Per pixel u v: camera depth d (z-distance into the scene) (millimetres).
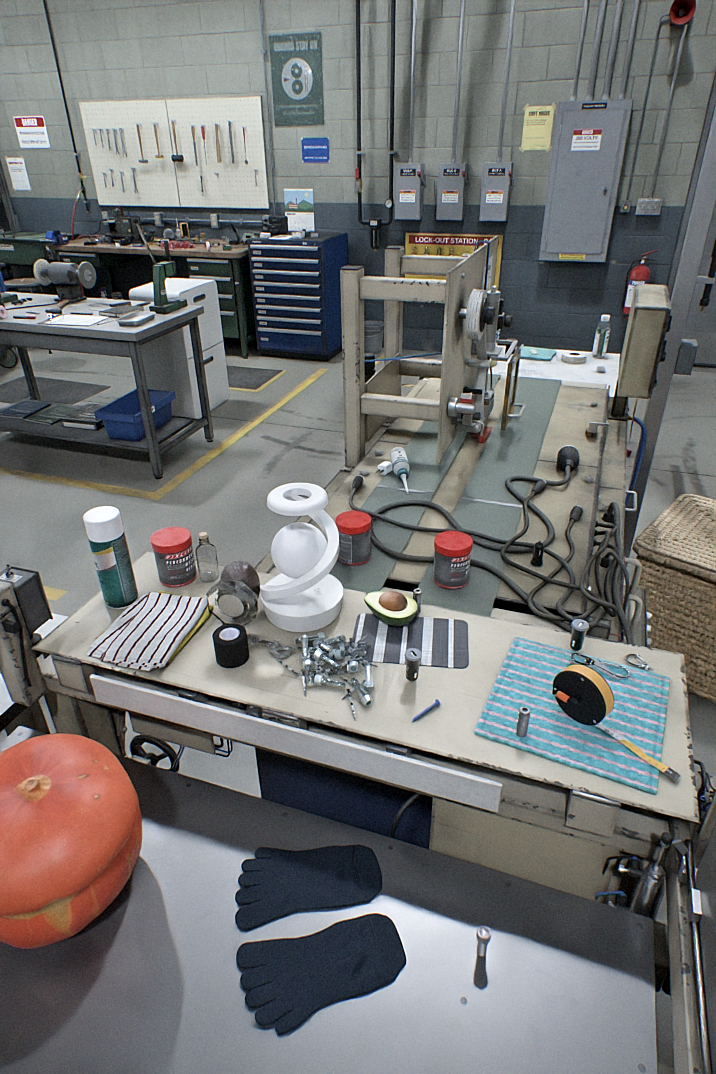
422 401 1831
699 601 2214
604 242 5245
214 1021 812
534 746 947
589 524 1577
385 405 1860
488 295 1856
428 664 1100
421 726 987
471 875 964
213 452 4326
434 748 952
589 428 2005
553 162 5099
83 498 3793
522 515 1619
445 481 1786
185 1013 820
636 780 896
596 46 4735
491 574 1399
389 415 1871
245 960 864
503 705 1015
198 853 1000
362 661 1094
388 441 2028
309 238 5624
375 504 1674
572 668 966
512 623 1193
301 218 6069
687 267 2264
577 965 859
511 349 1923
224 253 5690
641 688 1043
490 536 1498
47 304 4131
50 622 1454
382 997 831
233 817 1052
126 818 874
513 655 1113
